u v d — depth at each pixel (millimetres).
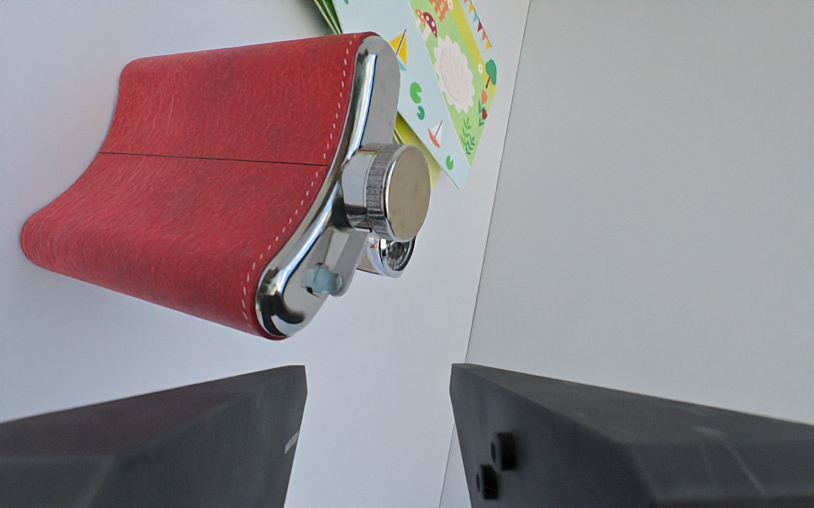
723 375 494
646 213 557
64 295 159
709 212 527
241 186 119
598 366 551
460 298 569
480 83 377
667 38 583
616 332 549
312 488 320
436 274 482
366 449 388
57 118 150
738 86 537
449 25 336
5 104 137
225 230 109
